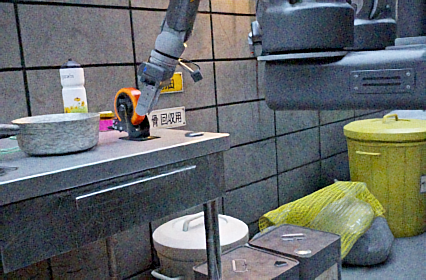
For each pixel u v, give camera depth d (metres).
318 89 0.621
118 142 1.136
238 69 2.068
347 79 0.602
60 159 0.954
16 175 0.824
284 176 2.381
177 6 1.020
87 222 0.908
